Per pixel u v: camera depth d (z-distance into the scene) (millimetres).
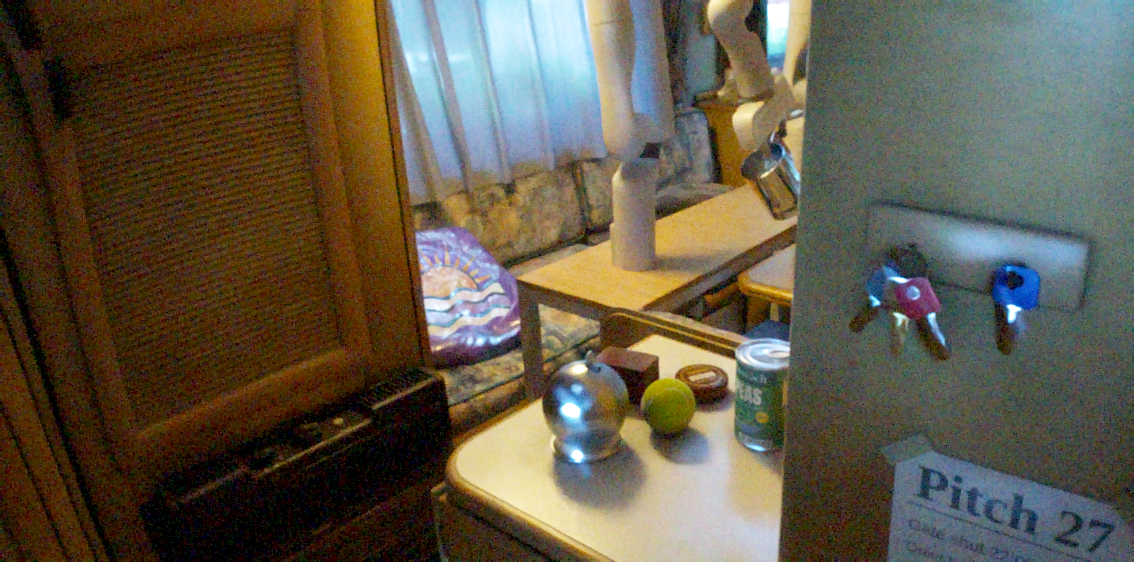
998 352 435
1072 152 380
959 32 394
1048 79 376
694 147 3153
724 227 2000
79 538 1011
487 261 2038
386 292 1520
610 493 826
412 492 1572
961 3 389
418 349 1615
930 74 410
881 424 495
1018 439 444
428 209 2170
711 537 762
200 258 1198
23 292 960
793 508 561
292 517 1356
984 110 399
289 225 1316
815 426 526
